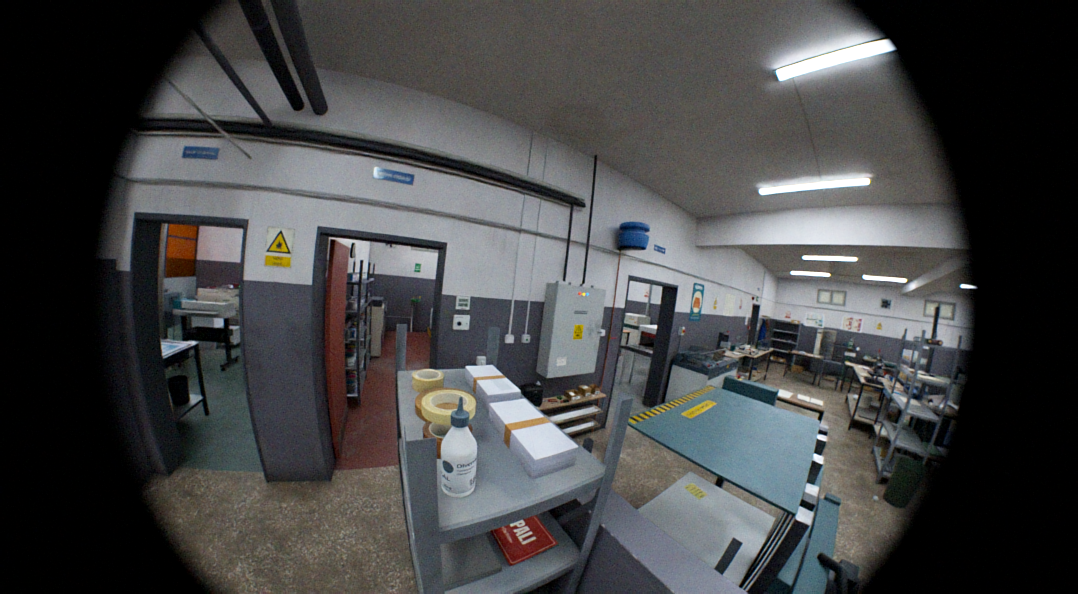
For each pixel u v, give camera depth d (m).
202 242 3.956
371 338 4.519
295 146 1.260
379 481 1.732
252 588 0.574
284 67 0.837
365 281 3.132
